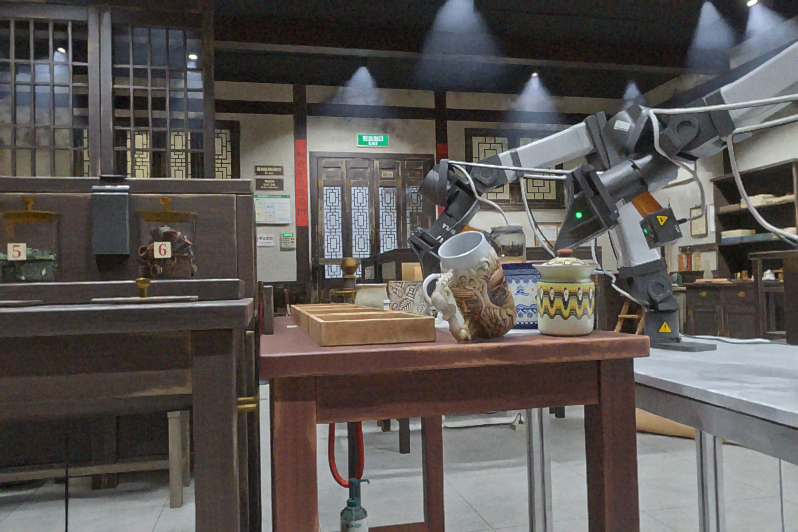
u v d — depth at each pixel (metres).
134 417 2.798
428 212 6.744
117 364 0.651
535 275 0.905
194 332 0.663
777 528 2.122
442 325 1.059
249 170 6.351
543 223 7.021
